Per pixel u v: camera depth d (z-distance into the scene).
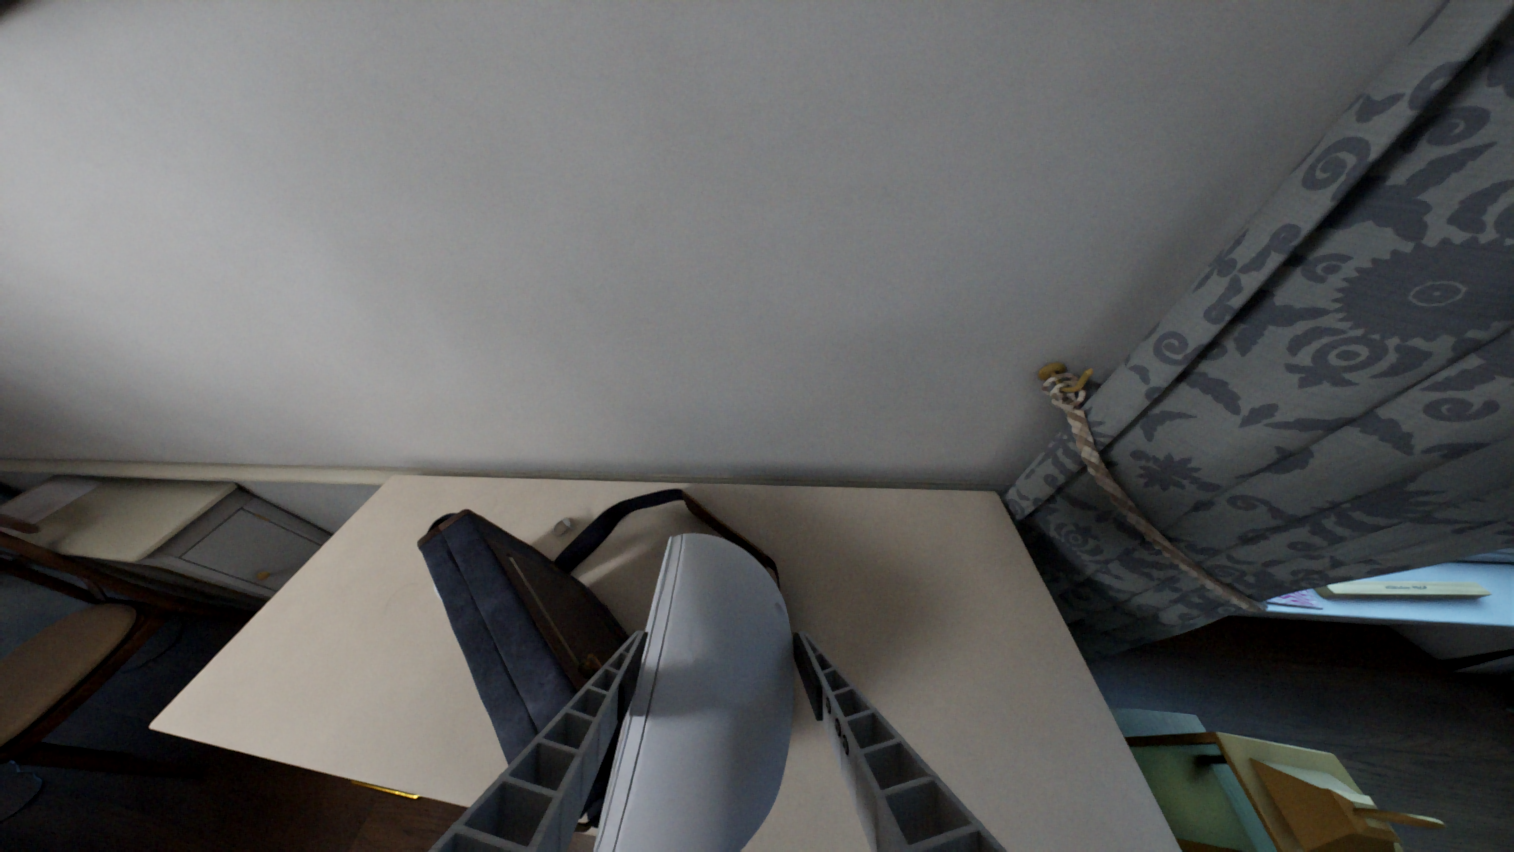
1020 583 0.455
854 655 0.421
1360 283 0.240
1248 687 0.957
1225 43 0.231
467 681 0.451
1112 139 0.273
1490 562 0.831
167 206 0.405
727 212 0.345
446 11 0.264
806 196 0.327
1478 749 0.820
